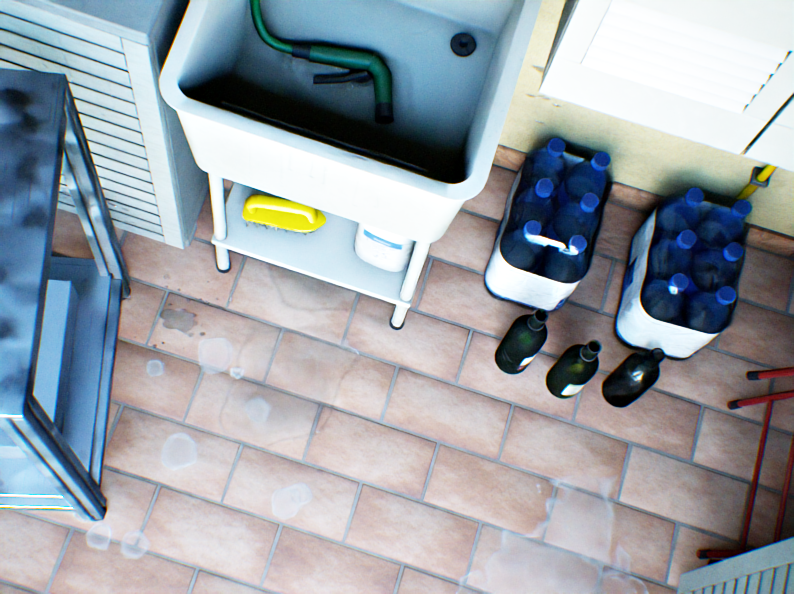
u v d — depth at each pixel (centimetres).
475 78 214.6
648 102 161.5
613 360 262.3
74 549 240.5
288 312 259.3
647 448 257.0
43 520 241.8
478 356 260.0
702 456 257.4
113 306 242.0
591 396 259.4
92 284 241.9
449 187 179.7
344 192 193.7
